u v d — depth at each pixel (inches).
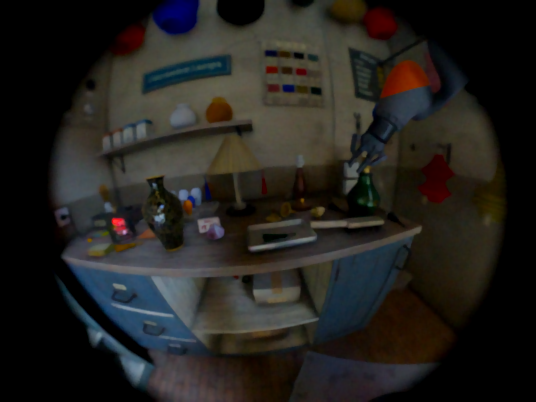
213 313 19.79
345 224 15.76
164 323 14.72
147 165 28.03
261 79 26.48
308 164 34.49
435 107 7.74
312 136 32.45
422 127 26.73
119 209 22.67
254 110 28.72
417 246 32.82
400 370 4.91
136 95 21.69
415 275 32.25
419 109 9.03
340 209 23.34
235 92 26.69
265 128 30.39
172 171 29.80
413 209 34.56
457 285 17.73
